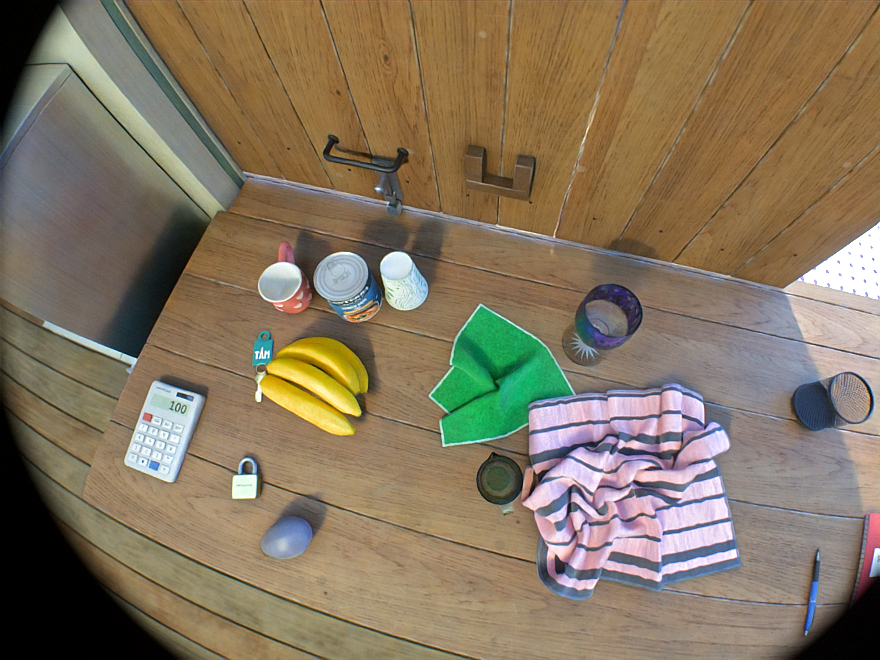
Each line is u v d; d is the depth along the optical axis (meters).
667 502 0.627
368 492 0.659
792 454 0.681
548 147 0.627
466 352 0.729
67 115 0.558
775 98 0.457
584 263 0.835
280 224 0.874
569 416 0.706
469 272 0.826
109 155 0.653
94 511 1.404
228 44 0.583
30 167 0.516
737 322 0.784
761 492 0.656
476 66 0.529
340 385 0.664
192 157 0.758
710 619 0.576
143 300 0.795
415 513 0.647
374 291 0.745
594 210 0.737
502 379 0.701
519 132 0.615
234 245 0.848
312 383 0.647
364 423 0.705
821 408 0.710
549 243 0.854
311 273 0.822
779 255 0.715
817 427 0.679
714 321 0.787
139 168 0.721
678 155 0.577
